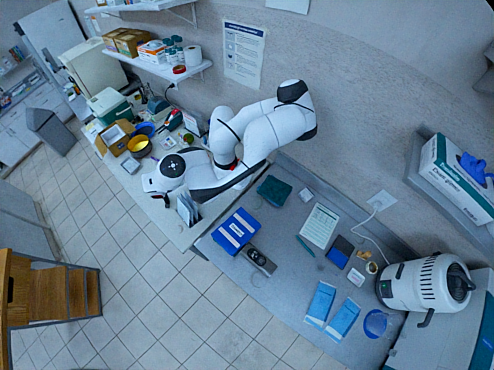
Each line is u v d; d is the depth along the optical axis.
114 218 1.808
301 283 0.739
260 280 0.751
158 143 1.168
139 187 1.011
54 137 1.977
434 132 0.370
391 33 0.297
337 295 0.705
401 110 0.412
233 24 0.570
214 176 0.559
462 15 0.160
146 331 1.309
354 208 0.822
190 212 0.853
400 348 0.514
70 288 1.220
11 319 0.548
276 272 0.765
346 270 0.755
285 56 0.555
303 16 0.410
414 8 0.222
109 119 1.124
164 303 1.437
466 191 0.258
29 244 1.237
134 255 1.633
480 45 0.168
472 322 0.310
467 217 0.279
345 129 0.603
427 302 0.428
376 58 0.368
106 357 1.156
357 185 0.737
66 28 1.321
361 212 0.803
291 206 0.913
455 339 0.329
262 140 0.492
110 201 1.903
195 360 1.211
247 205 0.917
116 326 1.306
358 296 0.694
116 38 0.807
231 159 0.894
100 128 1.244
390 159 0.541
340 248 0.803
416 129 0.406
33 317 0.891
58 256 1.534
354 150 0.635
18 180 2.062
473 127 0.276
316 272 0.759
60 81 1.658
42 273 1.068
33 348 1.064
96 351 1.171
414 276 0.507
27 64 1.782
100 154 1.138
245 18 0.525
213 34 0.663
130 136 1.209
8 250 0.681
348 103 0.526
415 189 0.332
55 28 1.229
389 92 0.406
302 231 0.847
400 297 0.549
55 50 1.386
